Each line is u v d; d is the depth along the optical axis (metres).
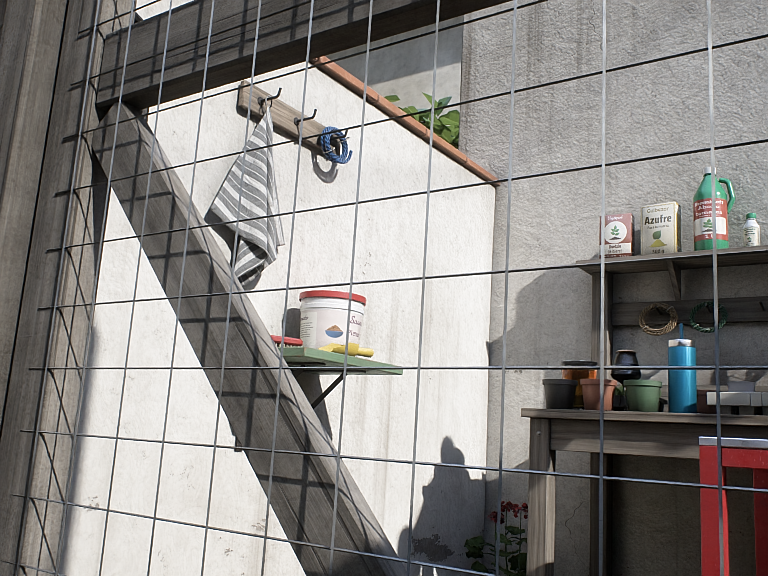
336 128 2.150
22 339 0.643
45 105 0.692
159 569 1.634
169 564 1.656
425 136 2.647
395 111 2.482
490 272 0.400
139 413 1.617
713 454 1.421
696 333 2.572
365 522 0.431
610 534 2.573
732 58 2.684
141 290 1.642
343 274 2.236
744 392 1.974
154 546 1.627
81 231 0.641
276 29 0.543
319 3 0.523
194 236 0.554
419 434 2.522
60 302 0.623
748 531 2.371
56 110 0.684
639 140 2.816
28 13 0.699
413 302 2.544
